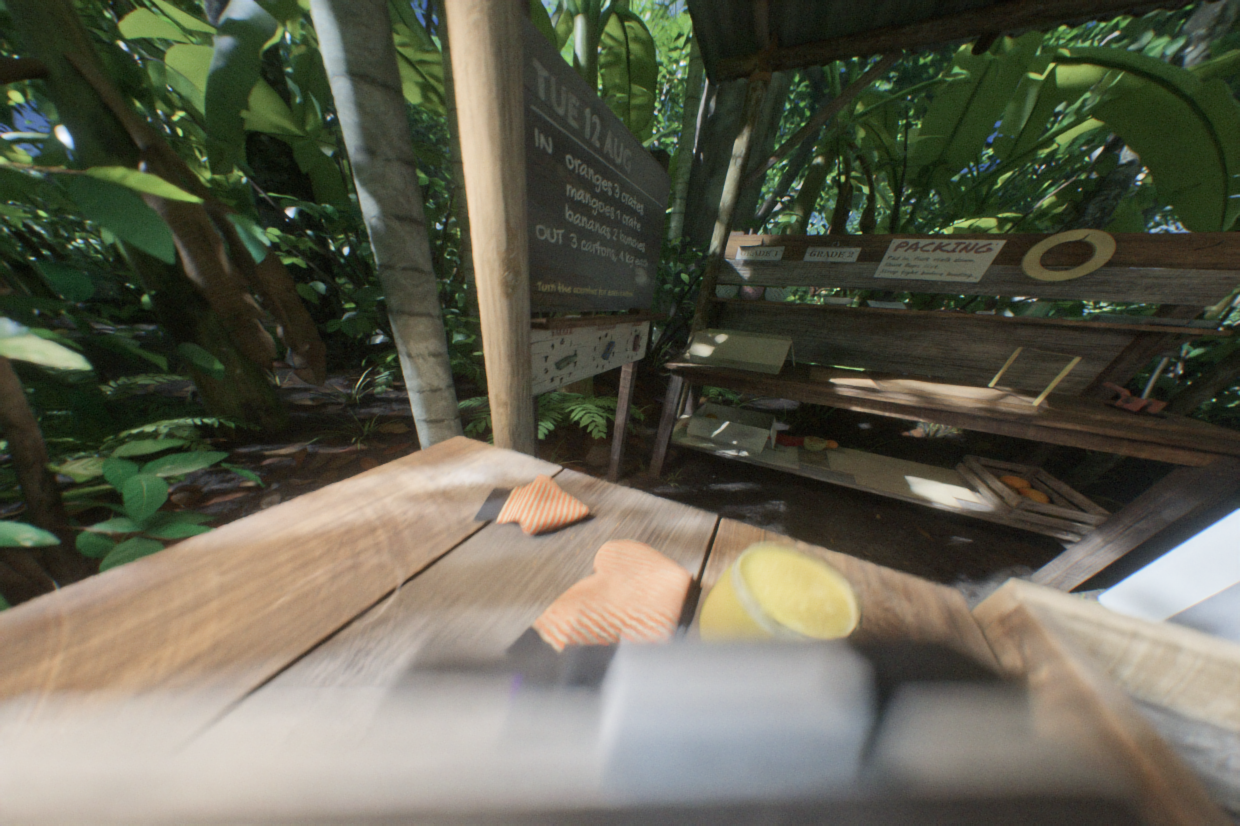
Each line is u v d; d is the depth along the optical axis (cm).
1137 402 99.1
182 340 110.8
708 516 37.8
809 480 177.1
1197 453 86.1
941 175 201.0
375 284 228.2
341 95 63.7
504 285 49.3
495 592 26.5
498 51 36.5
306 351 108.4
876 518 148.3
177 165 86.5
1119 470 195.6
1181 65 175.7
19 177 459.4
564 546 31.8
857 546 129.8
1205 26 169.2
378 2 60.4
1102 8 95.1
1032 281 116.4
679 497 153.8
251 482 102.9
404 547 30.3
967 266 121.4
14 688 18.6
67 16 78.5
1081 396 118.7
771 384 124.5
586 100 57.1
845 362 156.2
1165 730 22.3
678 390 141.2
